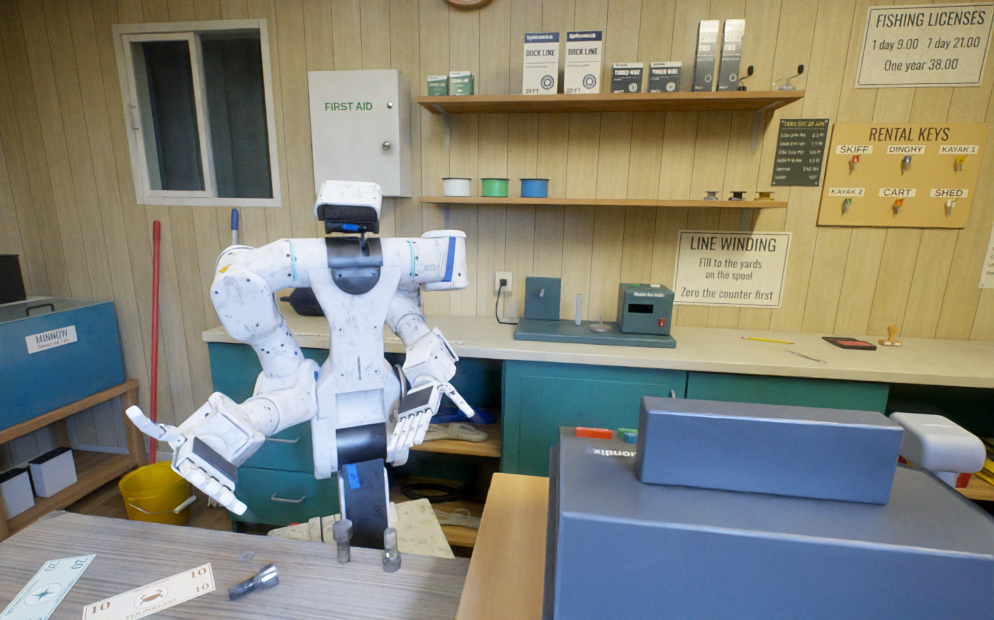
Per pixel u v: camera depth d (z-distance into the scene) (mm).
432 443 1840
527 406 1676
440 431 1865
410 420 954
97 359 2223
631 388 1608
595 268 2005
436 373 1044
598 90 1675
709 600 383
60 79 2160
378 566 774
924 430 579
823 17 1699
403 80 1866
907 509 397
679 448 416
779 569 368
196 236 2234
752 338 1800
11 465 2356
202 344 2358
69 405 2094
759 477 411
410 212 2065
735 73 1604
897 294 1862
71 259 2358
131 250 2300
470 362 2144
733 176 1853
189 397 2437
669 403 427
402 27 1906
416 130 1986
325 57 1974
